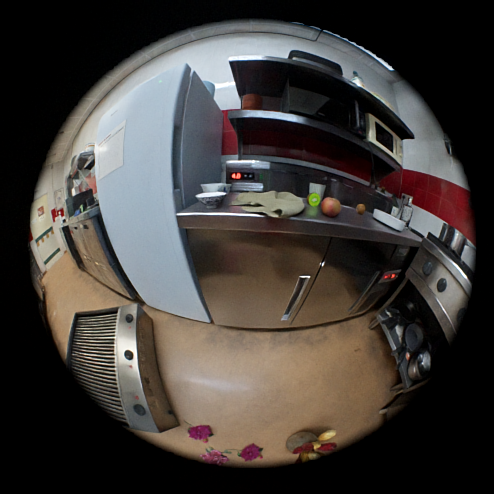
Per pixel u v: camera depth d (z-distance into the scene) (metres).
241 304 0.505
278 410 0.250
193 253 0.379
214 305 0.522
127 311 0.466
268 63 0.168
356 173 0.750
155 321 0.670
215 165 0.670
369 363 0.350
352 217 0.387
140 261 0.478
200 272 0.419
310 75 0.200
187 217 0.299
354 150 0.589
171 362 0.445
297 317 0.567
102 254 0.423
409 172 0.485
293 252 0.365
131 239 0.415
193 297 0.576
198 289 0.568
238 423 0.172
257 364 0.531
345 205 0.624
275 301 0.488
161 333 0.603
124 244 0.432
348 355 0.479
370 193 0.552
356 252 0.360
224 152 0.760
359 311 0.612
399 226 0.316
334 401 0.215
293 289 0.449
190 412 0.182
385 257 0.370
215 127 0.522
